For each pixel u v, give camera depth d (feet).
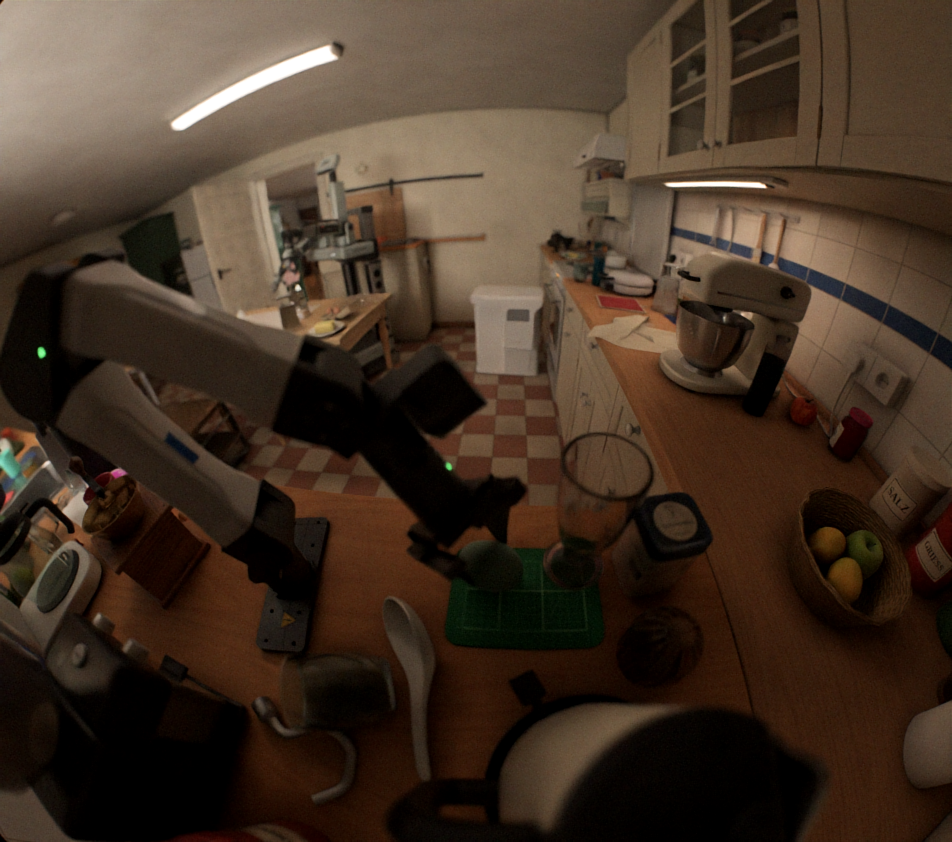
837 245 1.567
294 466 5.822
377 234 9.380
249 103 3.697
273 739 0.625
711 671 0.792
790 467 1.549
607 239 8.496
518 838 0.201
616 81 4.423
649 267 5.698
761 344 2.075
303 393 0.647
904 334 1.085
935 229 0.607
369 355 8.207
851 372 1.534
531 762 0.413
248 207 8.069
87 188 3.056
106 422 0.463
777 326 1.888
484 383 8.140
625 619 1.020
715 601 1.011
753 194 2.489
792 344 1.927
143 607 0.880
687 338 2.165
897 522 0.922
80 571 0.795
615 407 2.889
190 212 8.376
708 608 0.994
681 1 1.250
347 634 0.992
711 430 1.888
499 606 1.099
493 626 1.035
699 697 0.728
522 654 0.951
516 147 7.612
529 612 1.074
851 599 0.706
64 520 0.824
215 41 1.523
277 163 7.717
